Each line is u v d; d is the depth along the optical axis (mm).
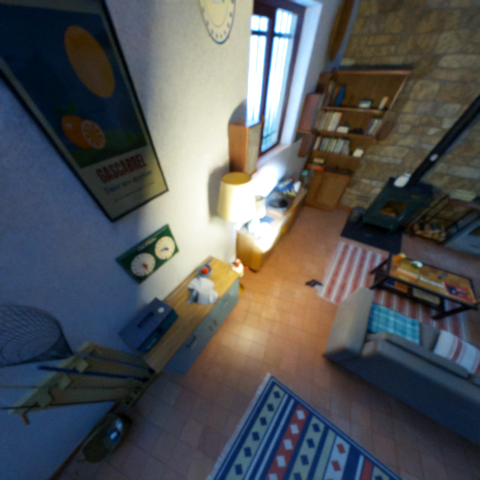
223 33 841
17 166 526
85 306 925
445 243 2923
